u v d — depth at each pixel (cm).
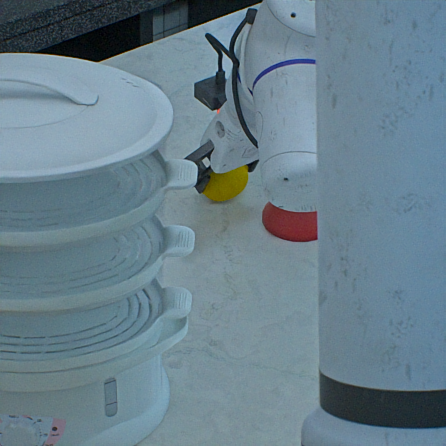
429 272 84.5
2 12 202.6
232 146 155.4
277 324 149.7
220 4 300.0
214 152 157.9
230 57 145.6
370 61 83.5
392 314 85.2
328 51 86.2
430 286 84.6
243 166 167.5
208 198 169.3
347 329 87.2
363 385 86.8
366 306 85.9
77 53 243.3
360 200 85.2
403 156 83.6
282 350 146.2
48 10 204.4
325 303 89.3
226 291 154.2
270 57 138.8
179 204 168.1
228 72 195.5
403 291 84.8
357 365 86.9
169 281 155.4
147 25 223.6
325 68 86.8
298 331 148.9
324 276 89.2
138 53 199.4
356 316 86.5
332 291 88.2
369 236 85.1
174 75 194.4
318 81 88.3
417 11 82.2
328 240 88.1
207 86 161.3
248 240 162.3
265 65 139.0
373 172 84.4
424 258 84.4
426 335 85.0
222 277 156.3
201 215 166.3
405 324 85.0
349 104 84.9
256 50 141.2
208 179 163.4
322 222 88.9
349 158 85.4
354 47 84.1
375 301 85.5
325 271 88.9
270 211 163.9
